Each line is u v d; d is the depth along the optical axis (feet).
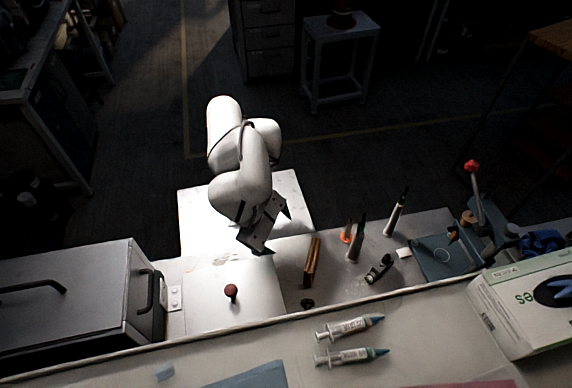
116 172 7.623
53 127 6.204
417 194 7.329
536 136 8.279
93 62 9.531
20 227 5.489
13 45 5.607
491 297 1.651
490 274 1.691
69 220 6.779
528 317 1.557
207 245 3.702
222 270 2.743
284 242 3.287
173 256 6.302
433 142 8.399
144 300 2.353
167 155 7.987
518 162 7.994
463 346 1.674
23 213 5.666
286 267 3.119
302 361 1.623
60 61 6.907
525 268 1.714
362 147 8.245
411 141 8.410
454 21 10.873
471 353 1.654
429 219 3.481
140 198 7.160
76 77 9.326
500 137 8.556
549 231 2.933
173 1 13.557
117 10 11.747
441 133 8.620
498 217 2.381
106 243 2.288
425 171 7.767
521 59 11.018
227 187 1.983
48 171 6.706
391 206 7.113
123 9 12.105
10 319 1.947
